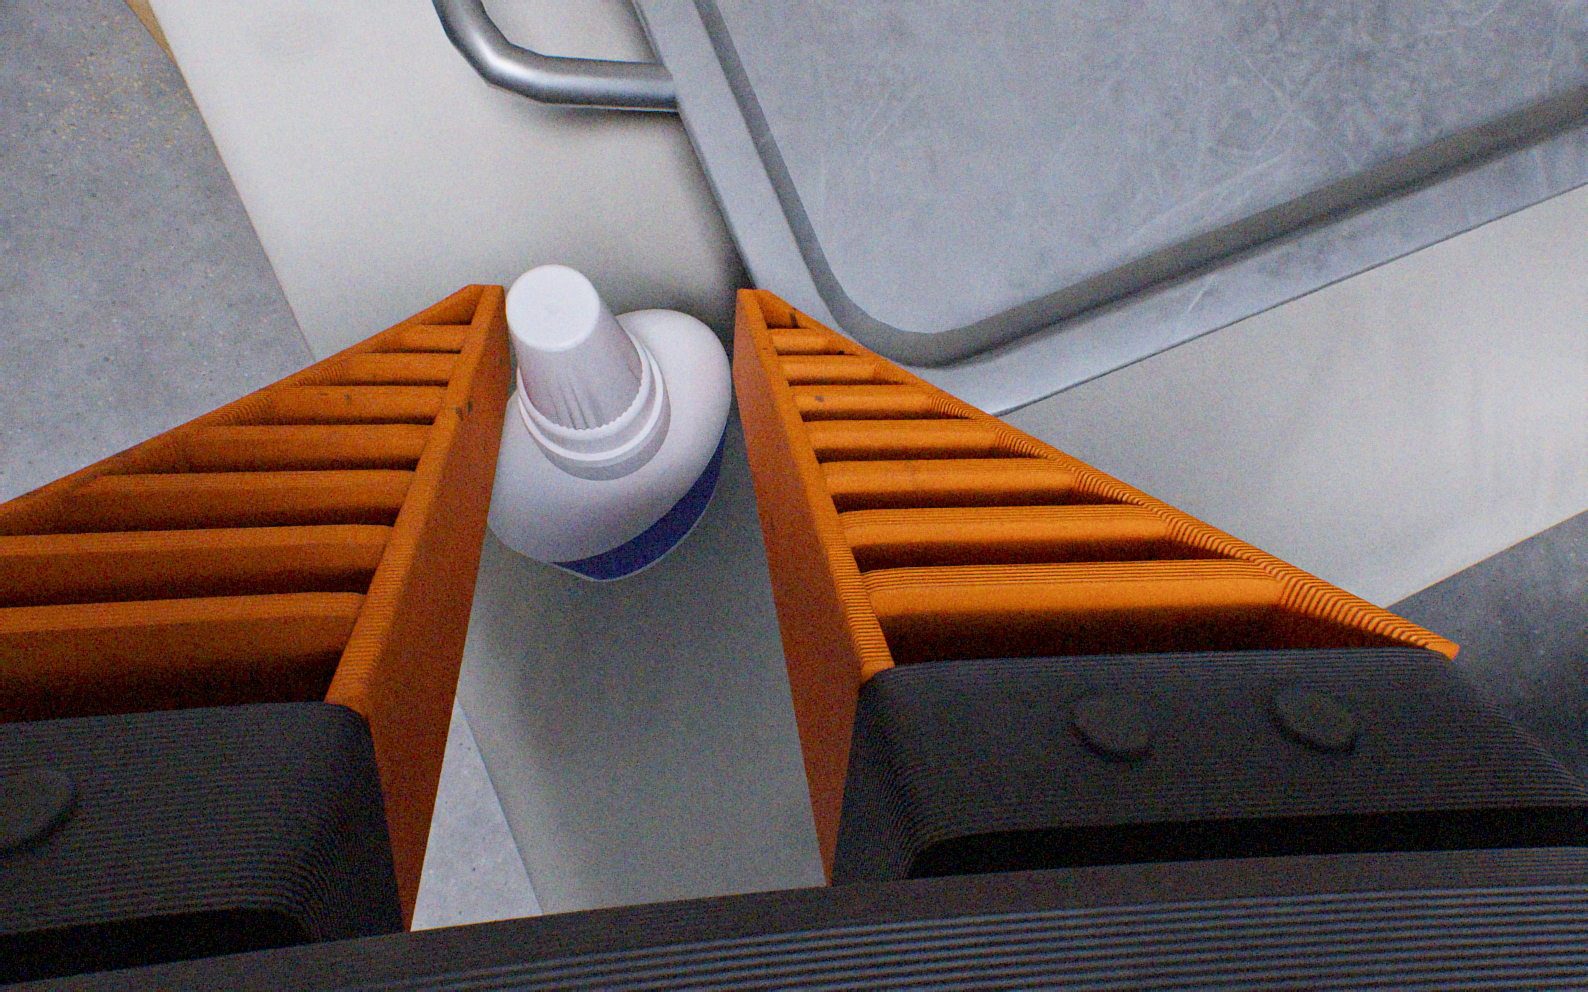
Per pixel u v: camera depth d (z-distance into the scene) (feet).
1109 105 0.736
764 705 0.642
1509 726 0.200
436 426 0.279
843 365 0.343
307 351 3.072
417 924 2.806
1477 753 0.192
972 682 0.196
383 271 0.673
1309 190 0.738
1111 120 0.734
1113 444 0.698
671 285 0.690
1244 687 0.201
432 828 2.853
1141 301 0.572
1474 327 0.739
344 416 0.297
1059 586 0.231
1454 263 0.747
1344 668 0.209
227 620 0.201
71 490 0.240
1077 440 0.696
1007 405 0.552
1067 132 0.729
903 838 0.172
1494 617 3.263
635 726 0.633
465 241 0.682
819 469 0.270
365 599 0.208
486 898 2.833
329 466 0.275
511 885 2.844
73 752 0.169
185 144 3.158
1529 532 0.730
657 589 0.650
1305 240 0.587
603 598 0.646
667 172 0.706
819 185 0.704
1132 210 0.722
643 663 0.640
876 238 0.701
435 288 0.674
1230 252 0.705
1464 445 0.721
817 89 0.718
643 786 0.627
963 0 0.742
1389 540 0.703
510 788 0.629
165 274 3.077
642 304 0.686
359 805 0.179
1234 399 0.713
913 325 0.691
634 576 0.650
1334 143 0.746
